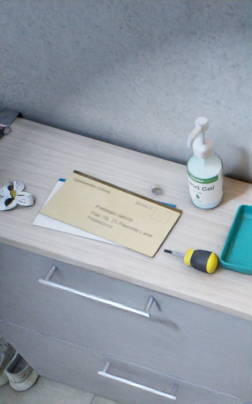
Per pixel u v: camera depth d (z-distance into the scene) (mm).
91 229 852
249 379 1071
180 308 883
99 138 972
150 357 1160
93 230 851
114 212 871
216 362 1049
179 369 1165
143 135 925
